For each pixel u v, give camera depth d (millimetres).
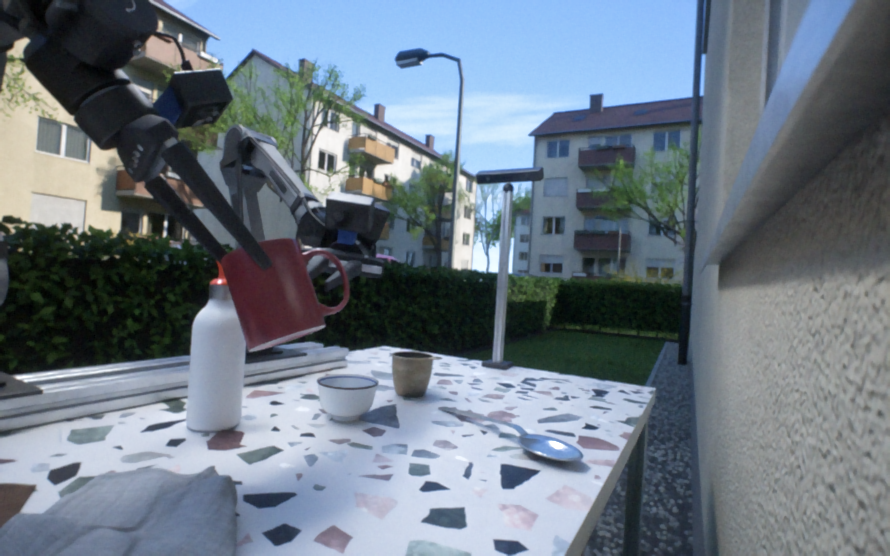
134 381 638
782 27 1056
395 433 607
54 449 484
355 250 694
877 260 178
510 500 437
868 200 191
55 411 561
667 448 2774
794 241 321
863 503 179
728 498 637
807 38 120
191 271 2706
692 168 6103
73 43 360
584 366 5526
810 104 176
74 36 356
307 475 463
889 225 169
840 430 209
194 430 566
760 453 408
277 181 834
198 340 562
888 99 168
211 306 575
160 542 299
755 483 425
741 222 463
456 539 365
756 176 212
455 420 680
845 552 196
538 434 638
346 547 345
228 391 570
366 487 446
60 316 2150
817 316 255
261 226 904
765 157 182
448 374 1009
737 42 1132
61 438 514
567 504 435
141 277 2414
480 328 6442
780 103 154
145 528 340
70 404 580
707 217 2200
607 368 5463
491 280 6699
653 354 6939
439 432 622
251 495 414
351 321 3933
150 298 2509
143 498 391
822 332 244
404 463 510
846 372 205
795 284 311
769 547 349
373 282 4254
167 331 2577
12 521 323
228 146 883
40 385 576
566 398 854
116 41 363
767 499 366
